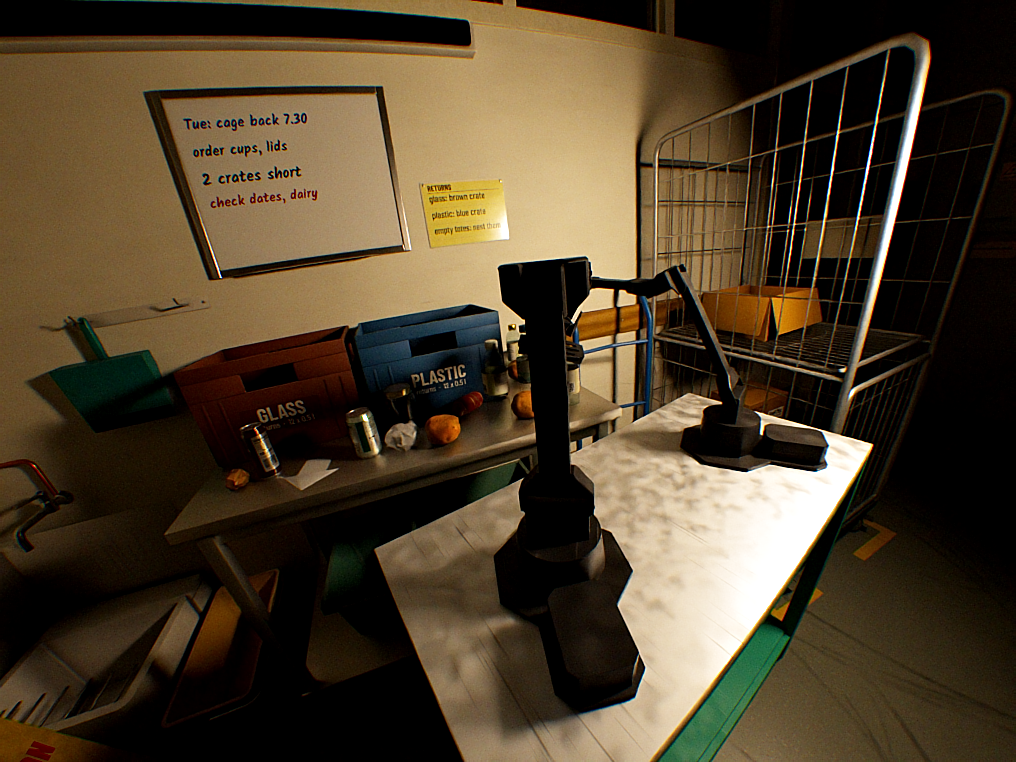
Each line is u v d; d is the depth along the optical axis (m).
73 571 1.054
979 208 0.896
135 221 0.847
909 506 1.488
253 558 1.291
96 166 0.778
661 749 0.299
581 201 1.306
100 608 1.075
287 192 0.952
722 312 1.280
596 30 1.099
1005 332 1.814
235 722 0.886
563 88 1.138
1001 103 1.598
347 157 0.978
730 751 0.819
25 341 0.832
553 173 1.231
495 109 1.087
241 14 0.740
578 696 0.340
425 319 1.184
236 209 0.919
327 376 0.862
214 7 0.717
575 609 0.398
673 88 1.279
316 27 0.802
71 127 0.736
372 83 0.942
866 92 1.669
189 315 0.968
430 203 1.117
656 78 1.241
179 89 0.790
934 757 0.727
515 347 1.282
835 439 0.735
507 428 0.879
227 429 0.806
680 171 1.418
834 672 0.942
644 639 0.400
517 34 1.028
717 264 1.670
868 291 0.759
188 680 0.921
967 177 1.802
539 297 0.346
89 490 1.004
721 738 0.756
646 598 0.452
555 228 1.306
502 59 1.040
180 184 0.859
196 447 1.091
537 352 0.373
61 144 0.739
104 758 0.707
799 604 0.902
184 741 0.912
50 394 0.890
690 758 0.723
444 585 0.512
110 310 0.887
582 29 1.083
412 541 0.607
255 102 0.851
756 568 0.468
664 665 0.369
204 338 1.003
